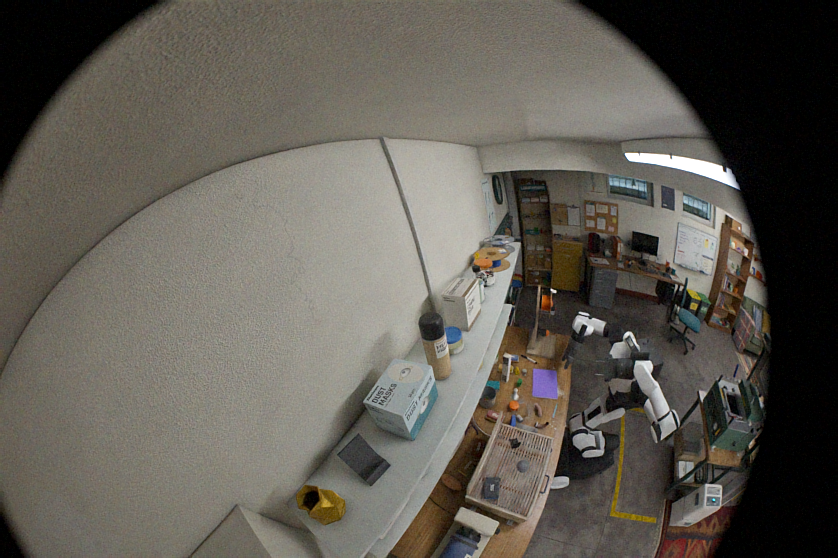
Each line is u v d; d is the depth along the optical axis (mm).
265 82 106
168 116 75
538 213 2645
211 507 341
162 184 180
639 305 1926
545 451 801
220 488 360
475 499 788
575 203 2098
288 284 425
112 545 134
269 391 432
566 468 1187
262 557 279
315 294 477
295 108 189
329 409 563
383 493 450
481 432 1144
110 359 199
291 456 494
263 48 57
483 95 234
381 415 523
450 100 269
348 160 456
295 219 403
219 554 285
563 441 1369
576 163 760
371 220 556
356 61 114
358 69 132
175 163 158
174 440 290
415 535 847
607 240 2019
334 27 54
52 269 78
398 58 117
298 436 502
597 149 572
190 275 285
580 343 919
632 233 1538
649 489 638
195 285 295
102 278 170
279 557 295
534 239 2984
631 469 897
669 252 1147
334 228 477
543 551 919
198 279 296
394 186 597
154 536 225
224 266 325
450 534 753
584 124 289
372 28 61
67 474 104
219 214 294
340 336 551
